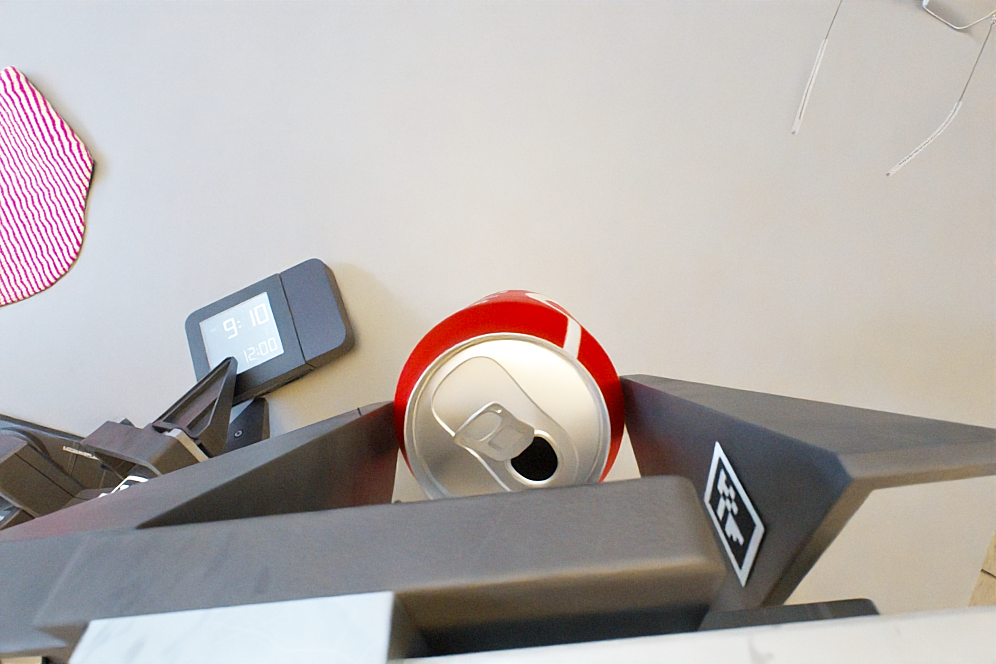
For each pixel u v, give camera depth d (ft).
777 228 1.436
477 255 1.395
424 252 1.387
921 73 1.428
